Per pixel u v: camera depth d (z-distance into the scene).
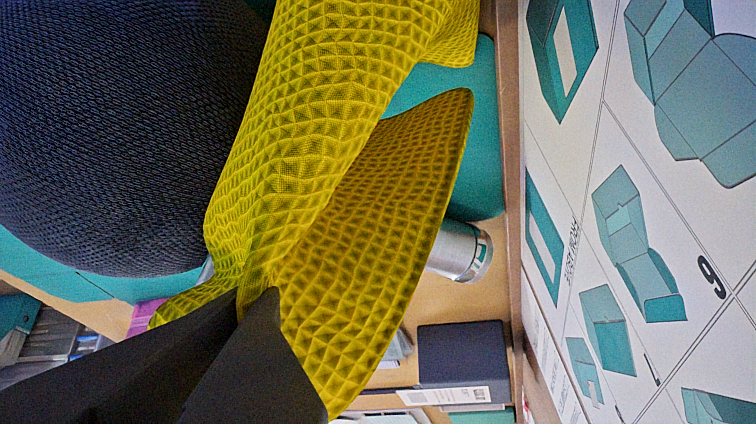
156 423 0.098
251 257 0.141
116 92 0.203
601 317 0.307
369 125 0.164
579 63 0.225
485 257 0.450
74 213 0.212
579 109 0.241
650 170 0.190
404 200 0.202
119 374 0.091
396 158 0.230
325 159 0.152
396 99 0.353
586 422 0.442
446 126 0.239
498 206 0.457
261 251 0.142
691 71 0.147
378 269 0.177
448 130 0.235
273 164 0.150
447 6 0.192
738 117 0.133
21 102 0.201
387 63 0.165
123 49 0.206
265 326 0.114
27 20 0.207
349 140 0.157
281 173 0.147
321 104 0.154
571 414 0.502
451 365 0.653
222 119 0.224
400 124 0.269
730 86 0.133
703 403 0.205
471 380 0.638
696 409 0.213
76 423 0.077
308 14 0.167
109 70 0.201
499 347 0.652
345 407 0.159
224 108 0.224
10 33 0.205
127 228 0.219
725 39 0.130
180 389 0.108
